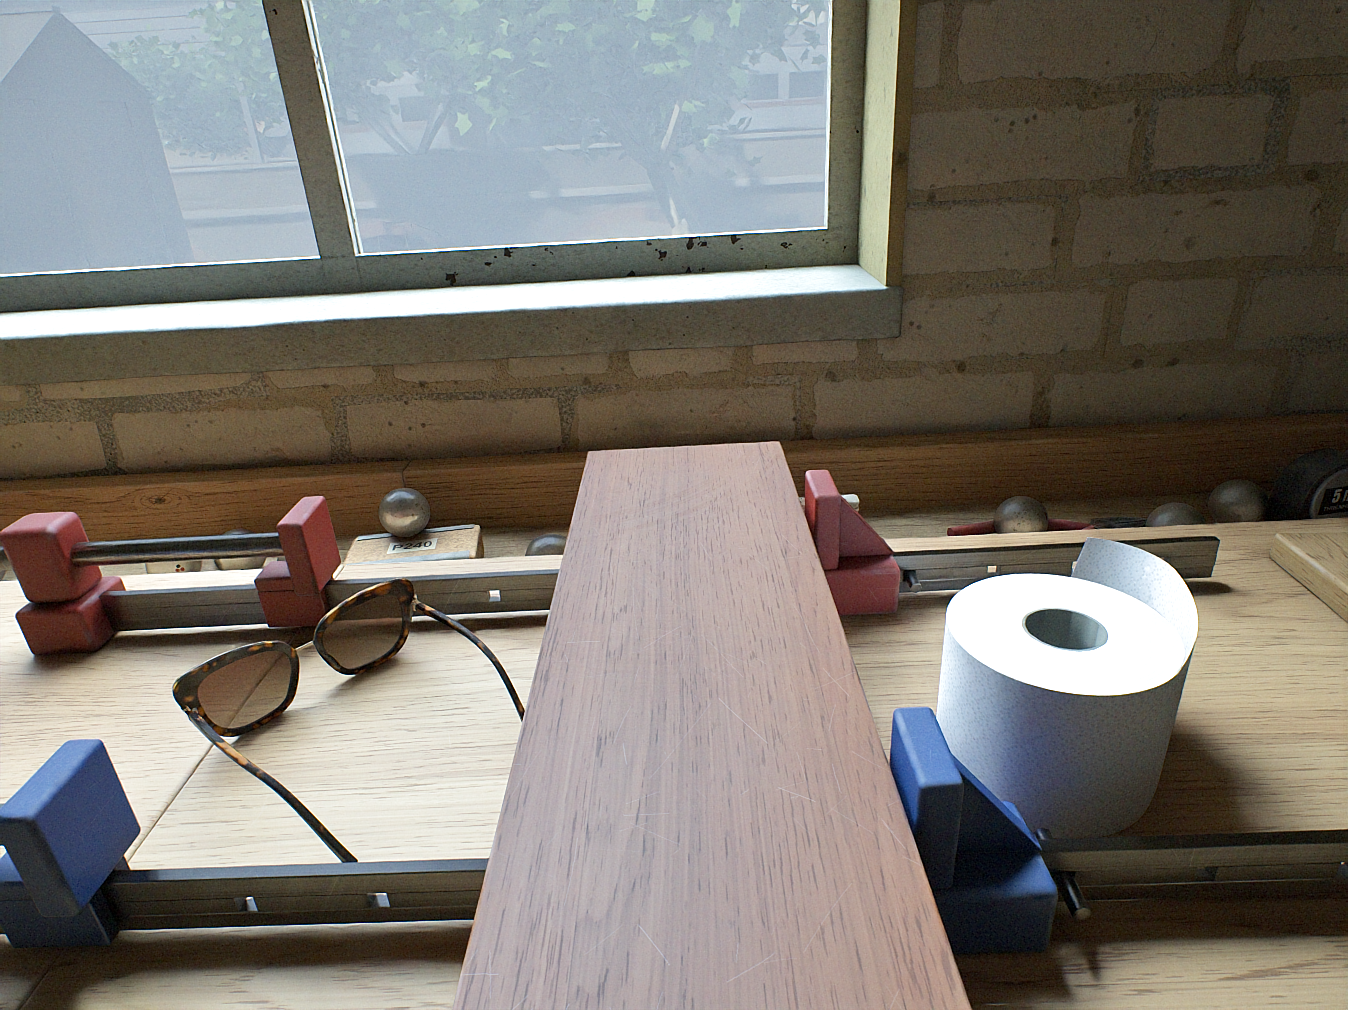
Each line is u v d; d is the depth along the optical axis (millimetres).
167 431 811
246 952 342
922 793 290
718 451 627
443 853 383
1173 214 720
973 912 311
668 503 548
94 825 330
